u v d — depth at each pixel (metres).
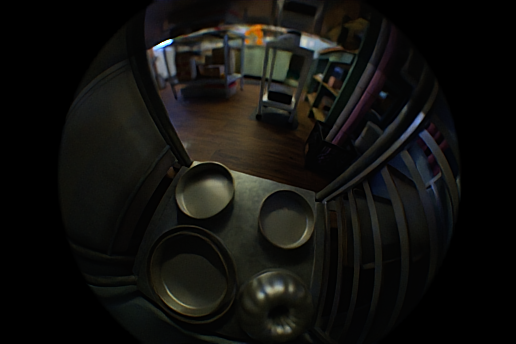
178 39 0.613
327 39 0.090
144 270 0.214
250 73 2.207
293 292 0.203
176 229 0.301
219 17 0.062
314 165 0.795
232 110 1.222
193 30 0.095
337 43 0.089
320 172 0.833
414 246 0.116
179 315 0.148
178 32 0.082
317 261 0.321
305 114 1.419
